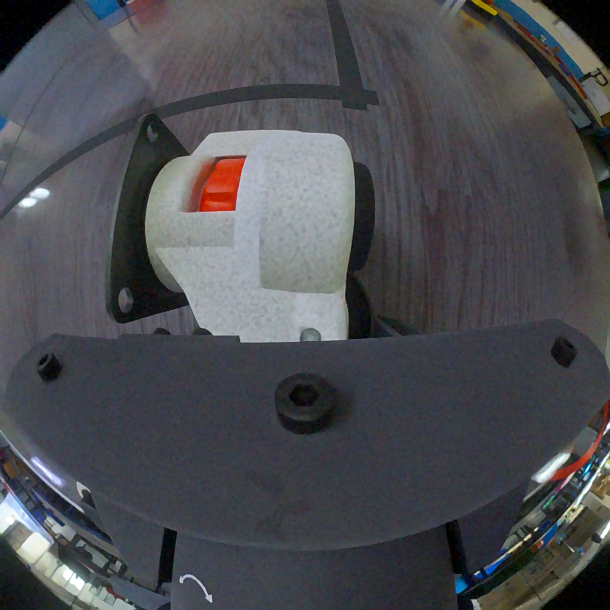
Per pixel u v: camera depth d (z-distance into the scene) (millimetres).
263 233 54
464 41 103
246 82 110
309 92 113
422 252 125
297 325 64
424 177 122
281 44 106
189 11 85
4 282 106
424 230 124
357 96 114
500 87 113
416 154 120
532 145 121
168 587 1226
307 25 103
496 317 131
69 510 603
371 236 67
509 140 120
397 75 113
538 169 123
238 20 97
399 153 120
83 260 116
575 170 125
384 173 121
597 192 130
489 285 129
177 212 57
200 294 62
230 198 61
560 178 125
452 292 128
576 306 138
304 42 107
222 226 59
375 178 121
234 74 109
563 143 121
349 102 115
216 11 91
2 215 94
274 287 63
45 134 92
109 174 111
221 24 97
